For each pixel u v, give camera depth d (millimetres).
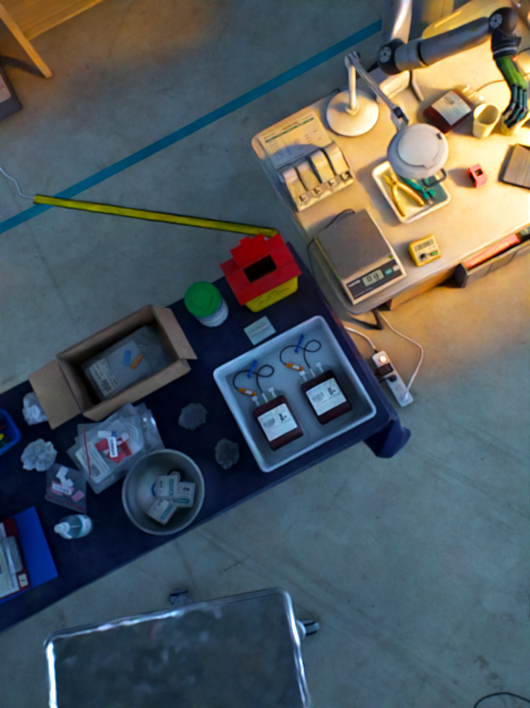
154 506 2220
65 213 3358
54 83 3521
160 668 1974
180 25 3504
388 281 2302
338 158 2350
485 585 2774
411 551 2833
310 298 2347
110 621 2004
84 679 1993
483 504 2838
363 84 2495
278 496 2943
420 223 2357
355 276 2299
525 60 2437
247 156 3306
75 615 2943
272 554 2896
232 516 2949
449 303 3033
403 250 2344
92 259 3289
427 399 2955
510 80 1803
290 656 1938
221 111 3374
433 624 2766
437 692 2715
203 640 1975
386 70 2061
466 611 2762
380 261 2299
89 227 3327
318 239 2331
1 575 2262
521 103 1819
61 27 3585
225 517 2952
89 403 2301
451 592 2783
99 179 3375
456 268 2948
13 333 3255
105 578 2960
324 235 2329
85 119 3456
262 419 2238
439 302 3039
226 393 2260
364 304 2319
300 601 2844
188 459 2178
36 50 3574
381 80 2489
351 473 2927
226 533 2937
